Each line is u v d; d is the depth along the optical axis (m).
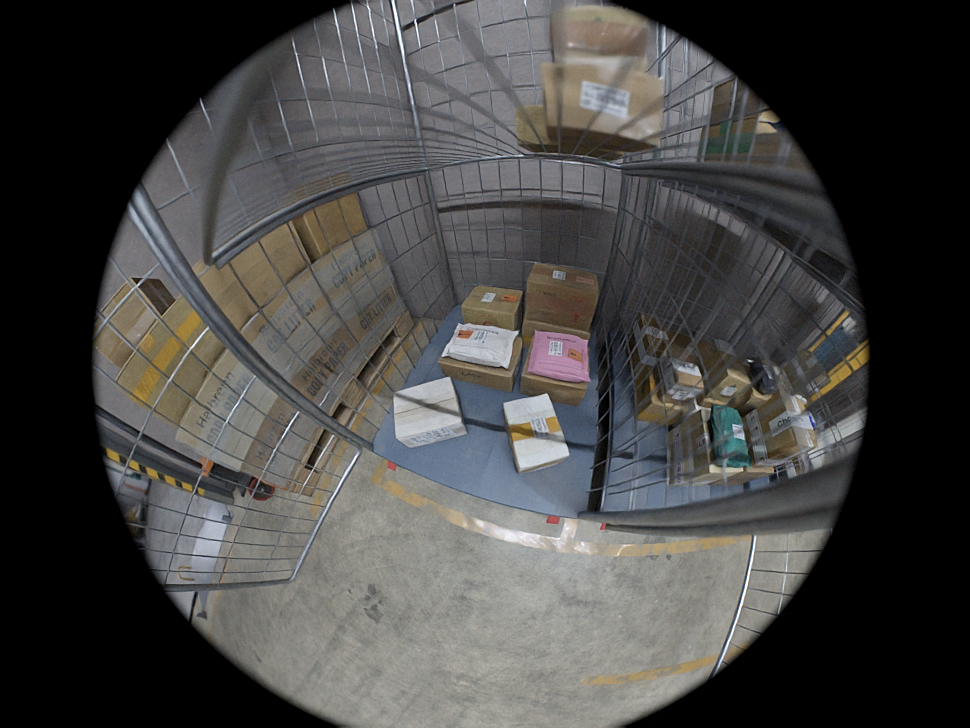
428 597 0.401
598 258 0.672
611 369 0.723
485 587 0.428
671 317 0.691
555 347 0.592
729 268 0.362
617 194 0.442
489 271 0.915
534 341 0.650
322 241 0.567
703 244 0.382
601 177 0.419
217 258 0.107
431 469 0.559
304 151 0.433
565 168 0.444
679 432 0.427
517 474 0.527
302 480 0.605
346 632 0.226
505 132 0.390
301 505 0.604
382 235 0.890
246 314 0.363
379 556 0.502
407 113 0.347
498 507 0.623
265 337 0.444
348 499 0.651
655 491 0.402
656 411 0.485
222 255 0.113
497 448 0.583
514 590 0.410
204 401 0.231
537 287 0.590
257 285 0.375
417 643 0.251
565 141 0.194
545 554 0.487
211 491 0.373
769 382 0.202
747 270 0.302
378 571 0.458
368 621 0.292
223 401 0.300
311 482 0.653
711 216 0.287
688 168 0.089
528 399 0.562
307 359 0.640
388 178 0.373
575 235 0.586
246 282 0.331
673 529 0.151
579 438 0.565
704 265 0.435
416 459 0.582
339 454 0.787
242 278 0.313
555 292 0.579
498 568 0.474
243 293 0.332
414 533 0.573
